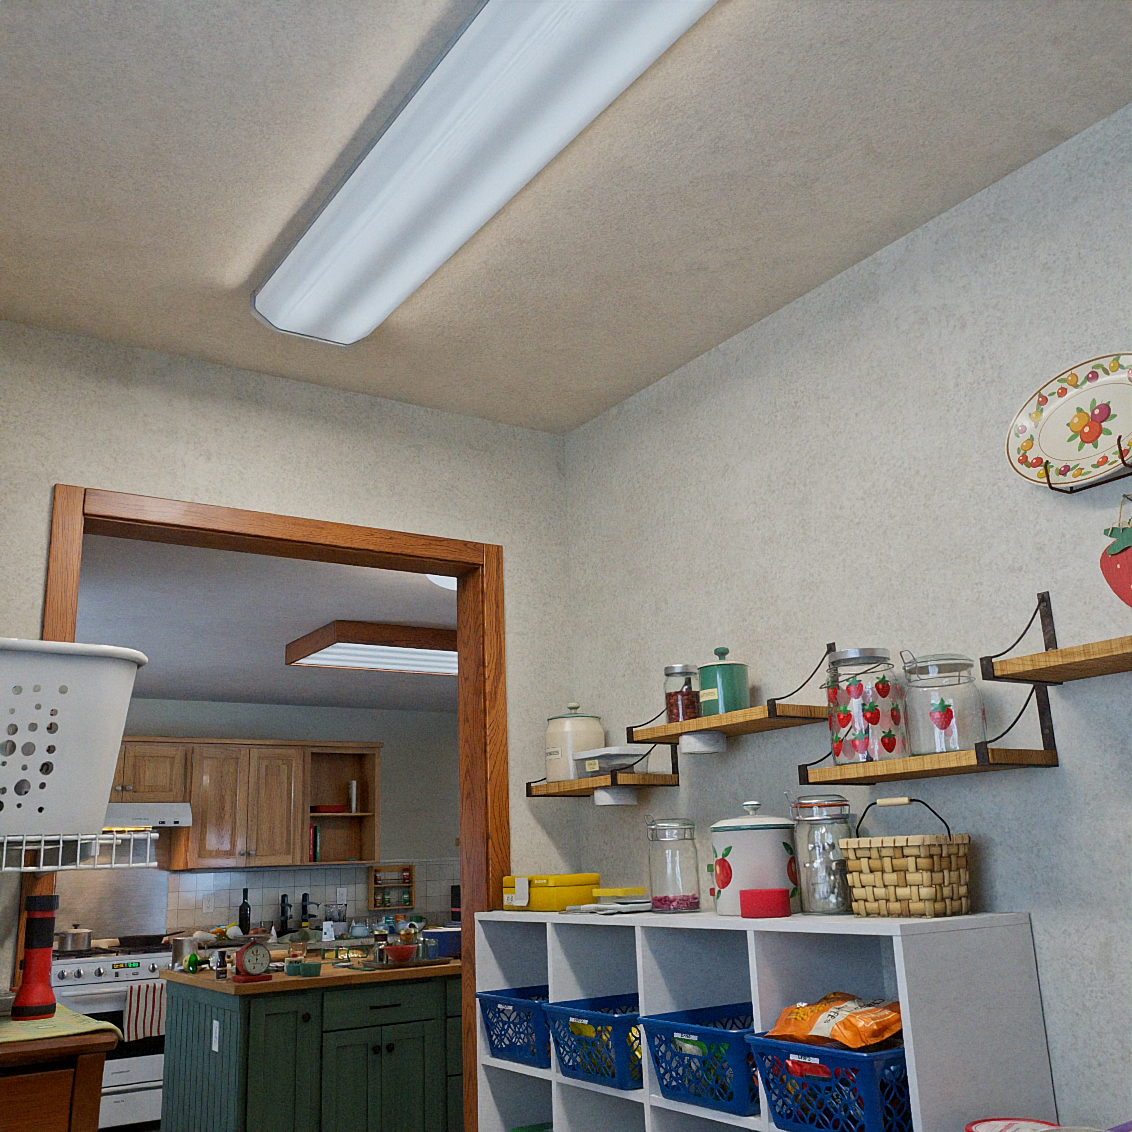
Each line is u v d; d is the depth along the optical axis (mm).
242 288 2234
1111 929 1653
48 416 2324
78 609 4811
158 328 2383
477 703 2751
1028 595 1829
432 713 8359
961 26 1596
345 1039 4567
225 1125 4353
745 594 2391
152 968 6258
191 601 4747
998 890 1814
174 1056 4991
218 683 6783
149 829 6754
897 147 1865
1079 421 1762
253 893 7329
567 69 1546
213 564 4198
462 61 1560
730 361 2518
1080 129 1837
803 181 1950
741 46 1619
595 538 2885
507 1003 2390
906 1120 1654
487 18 1494
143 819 6628
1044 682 1734
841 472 2201
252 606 4876
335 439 2679
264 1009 4421
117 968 6183
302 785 7373
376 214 1872
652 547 2680
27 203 1928
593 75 1559
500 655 2777
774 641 2303
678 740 2400
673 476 2644
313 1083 4477
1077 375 1782
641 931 2079
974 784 1873
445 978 4886
